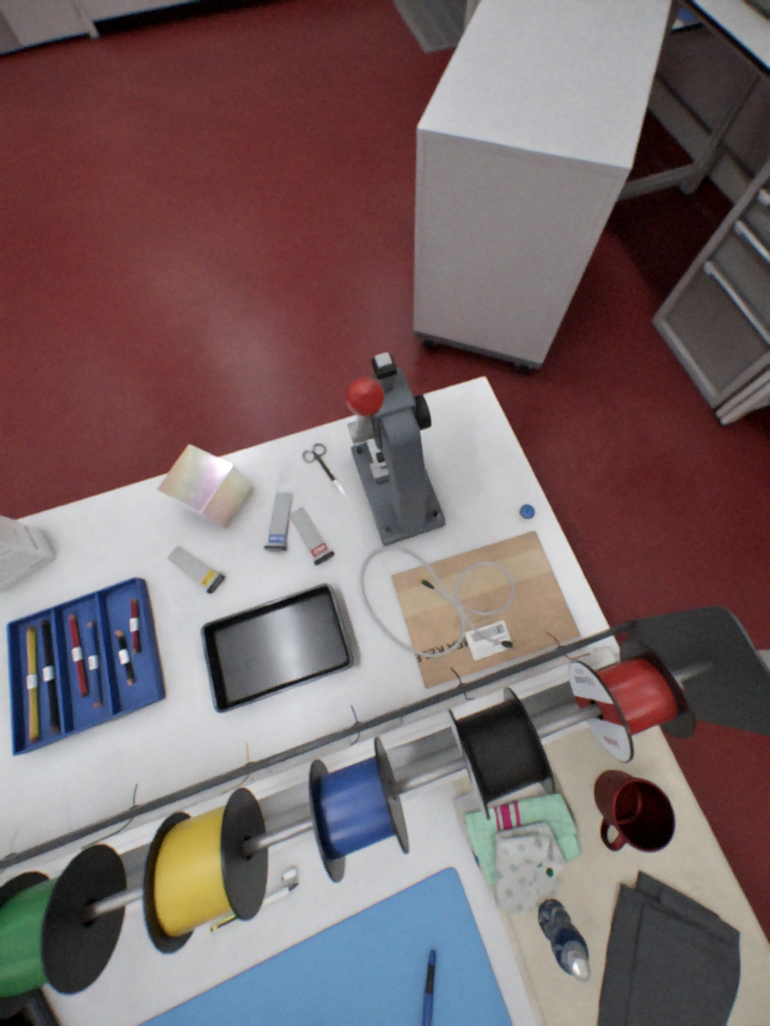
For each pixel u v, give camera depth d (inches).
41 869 22.06
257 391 78.93
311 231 93.24
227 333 83.79
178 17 122.85
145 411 77.88
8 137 106.02
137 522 32.76
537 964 23.44
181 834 15.19
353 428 23.08
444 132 46.59
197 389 79.34
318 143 103.67
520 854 23.62
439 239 58.42
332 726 27.68
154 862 14.47
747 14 55.79
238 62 115.81
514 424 75.62
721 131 83.35
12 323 85.58
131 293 87.89
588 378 78.75
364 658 29.10
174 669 29.03
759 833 54.50
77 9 115.13
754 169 80.31
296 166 100.86
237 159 102.07
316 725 27.71
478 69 50.42
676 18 62.94
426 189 52.77
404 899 24.42
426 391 78.28
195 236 93.32
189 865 14.29
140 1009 23.12
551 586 30.40
